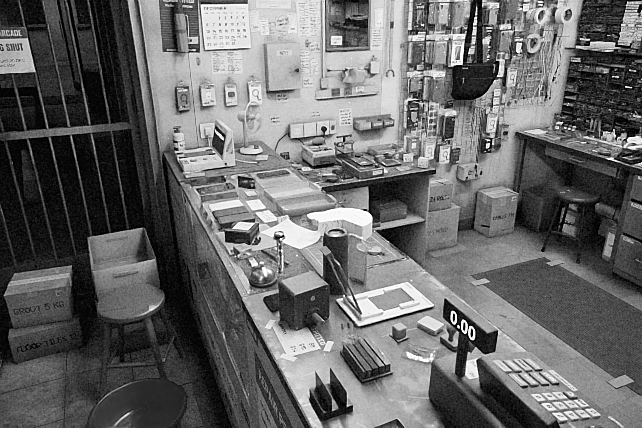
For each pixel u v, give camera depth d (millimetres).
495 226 3978
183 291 3303
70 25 2620
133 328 2696
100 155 4757
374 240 1854
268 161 2762
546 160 4247
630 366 2614
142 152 3112
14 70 2587
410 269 1661
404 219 3300
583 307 3101
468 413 999
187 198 2288
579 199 3488
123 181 4885
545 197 4200
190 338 2849
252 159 2798
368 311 1423
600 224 3963
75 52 2669
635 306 3115
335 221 1889
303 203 2187
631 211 3224
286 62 3016
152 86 2832
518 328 2913
